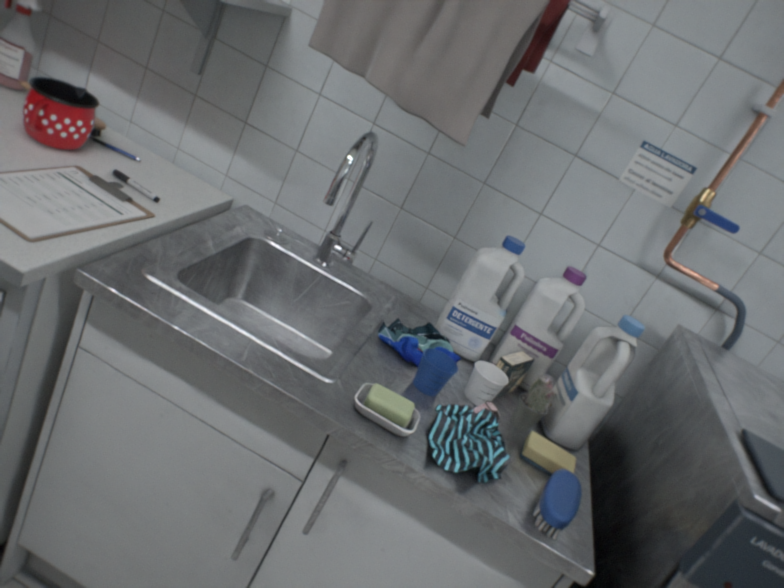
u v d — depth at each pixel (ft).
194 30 5.360
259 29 5.216
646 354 5.173
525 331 4.790
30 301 3.709
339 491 3.842
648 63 4.566
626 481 4.226
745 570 2.929
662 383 4.539
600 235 4.996
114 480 4.294
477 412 4.121
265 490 3.986
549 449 4.104
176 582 4.424
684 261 4.891
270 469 3.928
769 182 4.587
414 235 5.386
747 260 4.775
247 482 4.004
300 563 4.085
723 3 4.345
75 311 4.202
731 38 4.393
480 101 3.974
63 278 3.877
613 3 4.513
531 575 3.666
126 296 3.686
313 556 4.041
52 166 4.642
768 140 4.513
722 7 4.353
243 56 5.316
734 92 4.481
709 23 4.399
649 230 4.891
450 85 3.989
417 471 3.506
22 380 4.047
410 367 4.442
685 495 3.414
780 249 4.696
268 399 3.781
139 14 5.444
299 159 5.452
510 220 5.142
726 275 4.843
